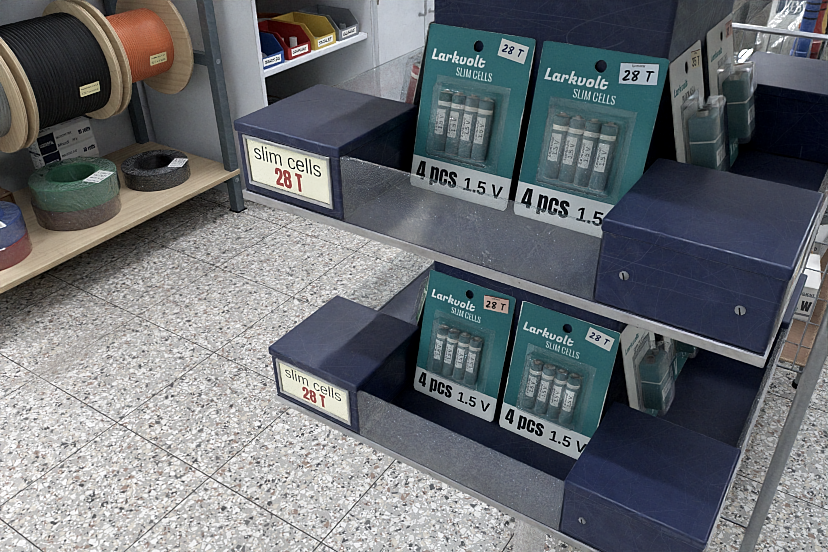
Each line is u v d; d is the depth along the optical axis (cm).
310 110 55.0
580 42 47.4
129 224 215.1
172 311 203.7
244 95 236.8
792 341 108.9
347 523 143.1
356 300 207.4
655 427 56.1
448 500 147.6
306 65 294.8
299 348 64.7
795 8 304.8
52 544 139.7
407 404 66.7
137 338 193.5
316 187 51.9
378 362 63.0
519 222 51.7
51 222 209.9
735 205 41.5
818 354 100.3
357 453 158.5
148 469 155.3
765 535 139.9
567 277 45.7
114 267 223.4
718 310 39.2
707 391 67.8
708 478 51.9
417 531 141.4
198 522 143.7
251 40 223.8
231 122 237.7
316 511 145.6
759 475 152.3
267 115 54.2
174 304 206.6
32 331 196.5
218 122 236.2
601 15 45.8
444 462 60.8
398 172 56.3
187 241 236.3
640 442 54.8
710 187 43.4
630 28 45.2
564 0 46.7
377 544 139.0
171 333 195.2
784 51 316.3
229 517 144.6
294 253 229.4
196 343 191.5
